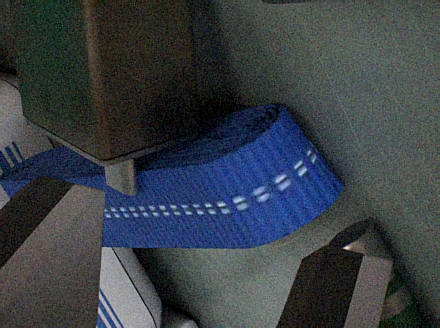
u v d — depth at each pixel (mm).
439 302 272
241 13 266
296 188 265
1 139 382
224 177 264
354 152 263
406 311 274
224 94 300
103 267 410
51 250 103
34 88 286
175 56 268
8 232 105
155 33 263
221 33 281
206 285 409
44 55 275
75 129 272
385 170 256
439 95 221
